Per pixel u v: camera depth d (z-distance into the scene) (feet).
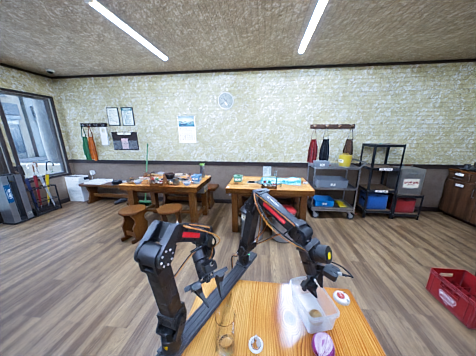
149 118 11.367
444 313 4.641
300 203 7.844
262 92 10.260
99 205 11.831
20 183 9.441
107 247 7.398
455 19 5.789
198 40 7.044
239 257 3.050
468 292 4.860
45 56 8.446
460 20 5.840
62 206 11.675
